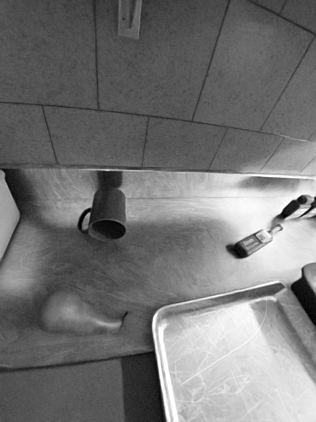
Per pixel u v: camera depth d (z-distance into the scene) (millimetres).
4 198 293
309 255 449
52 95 273
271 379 241
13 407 168
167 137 380
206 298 275
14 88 252
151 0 213
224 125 386
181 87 308
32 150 334
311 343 268
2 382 180
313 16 254
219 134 402
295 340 285
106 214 316
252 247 399
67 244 342
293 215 528
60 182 382
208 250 399
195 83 307
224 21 245
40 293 270
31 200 402
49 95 272
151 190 466
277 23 256
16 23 199
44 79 254
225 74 305
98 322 230
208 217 480
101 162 392
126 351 240
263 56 292
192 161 447
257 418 206
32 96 266
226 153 451
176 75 291
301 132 447
